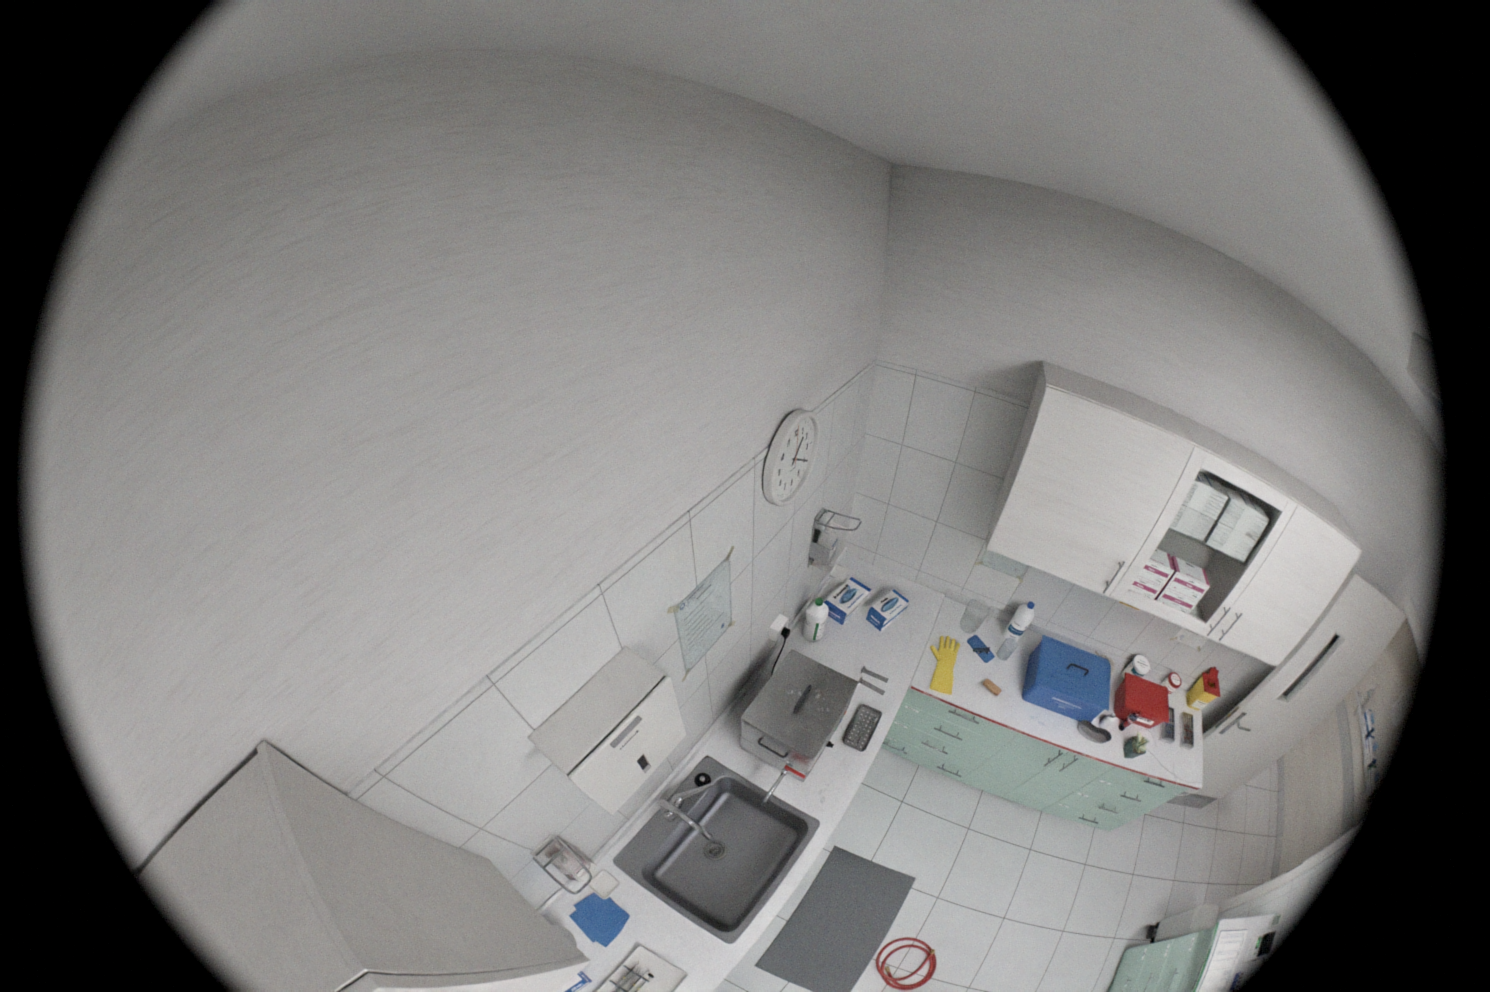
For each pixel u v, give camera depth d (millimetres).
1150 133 249
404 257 302
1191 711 1138
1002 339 1324
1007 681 1569
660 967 747
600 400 597
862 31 275
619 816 1101
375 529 367
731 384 866
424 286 333
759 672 1688
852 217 1080
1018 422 1427
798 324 1020
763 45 340
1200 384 878
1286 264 293
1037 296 1166
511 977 248
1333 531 395
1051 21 139
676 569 914
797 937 1296
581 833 934
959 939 1129
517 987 260
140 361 92
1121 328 1016
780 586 1561
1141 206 654
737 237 712
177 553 158
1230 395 798
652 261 578
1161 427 858
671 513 842
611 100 395
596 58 341
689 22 273
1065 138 438
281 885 112
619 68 374
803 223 878
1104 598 1463
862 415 1737
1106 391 1052
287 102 115
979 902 1281
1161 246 776
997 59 257
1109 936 758
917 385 1619
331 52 109
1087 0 84
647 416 693
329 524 317
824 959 1176
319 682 319
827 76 438
